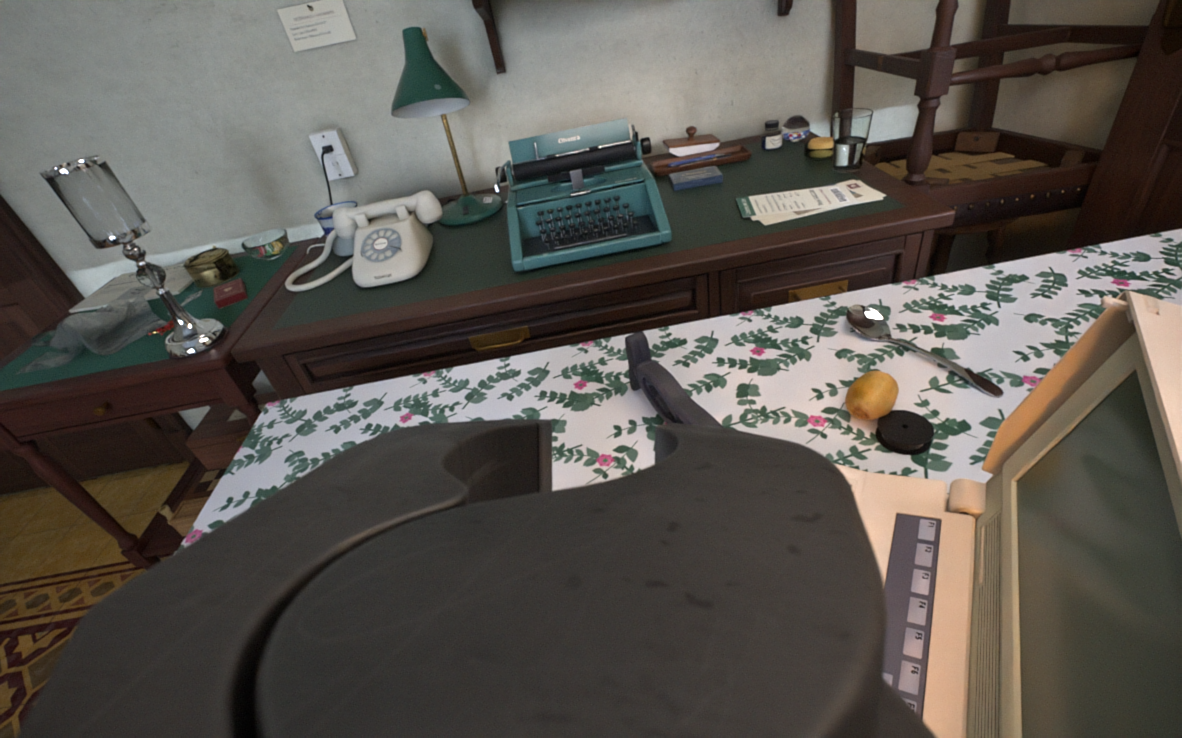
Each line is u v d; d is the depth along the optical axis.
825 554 0.051
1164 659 0.203
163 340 1.140
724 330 0.753
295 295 1.115
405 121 1.390
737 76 1.398
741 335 0.737
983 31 1.310
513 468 0.109
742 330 0.745
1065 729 0.235
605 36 1.321
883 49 1.392
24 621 1.515
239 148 1.392
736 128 1.472
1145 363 0.284
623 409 0.656
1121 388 0.299
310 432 0.724
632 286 0.964
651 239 0.995
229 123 1.357
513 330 1.020
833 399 0.611
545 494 0.065
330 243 1.173
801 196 1.075
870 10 1.339
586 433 0.634
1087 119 1.175
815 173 1.174
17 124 1.318
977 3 1.351
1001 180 1.063
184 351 1.054
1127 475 0.265
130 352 1.120
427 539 0.054
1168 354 0.265
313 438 0.712
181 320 1.061
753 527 0.056
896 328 0.693
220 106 1.334
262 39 1.263
